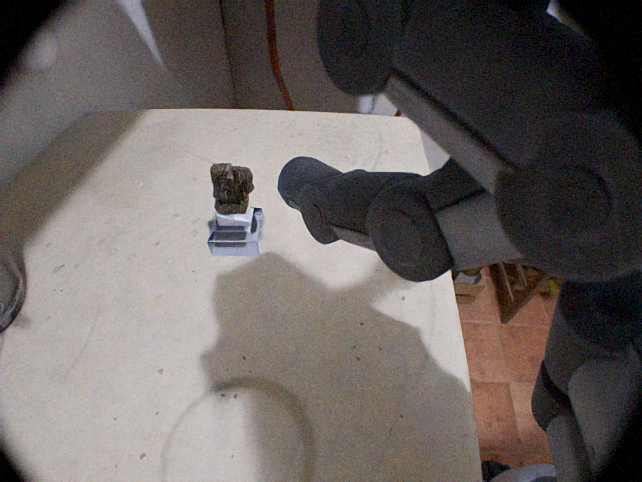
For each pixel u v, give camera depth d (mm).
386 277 194
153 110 345
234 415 144
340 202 77
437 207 51
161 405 147
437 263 56
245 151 284
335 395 150
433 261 56
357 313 178
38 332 170
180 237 217
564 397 53
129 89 440
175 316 178
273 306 182
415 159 275
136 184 256
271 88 853
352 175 81
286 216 229
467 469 128
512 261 82
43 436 134
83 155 290
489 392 961
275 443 137
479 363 1024
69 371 156
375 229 67
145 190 251
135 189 252
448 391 150
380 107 861
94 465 128
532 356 1031
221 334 171
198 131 310
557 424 54
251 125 315
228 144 292
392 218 61
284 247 210
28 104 278
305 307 181
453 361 160
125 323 175
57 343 166
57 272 198
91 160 283
